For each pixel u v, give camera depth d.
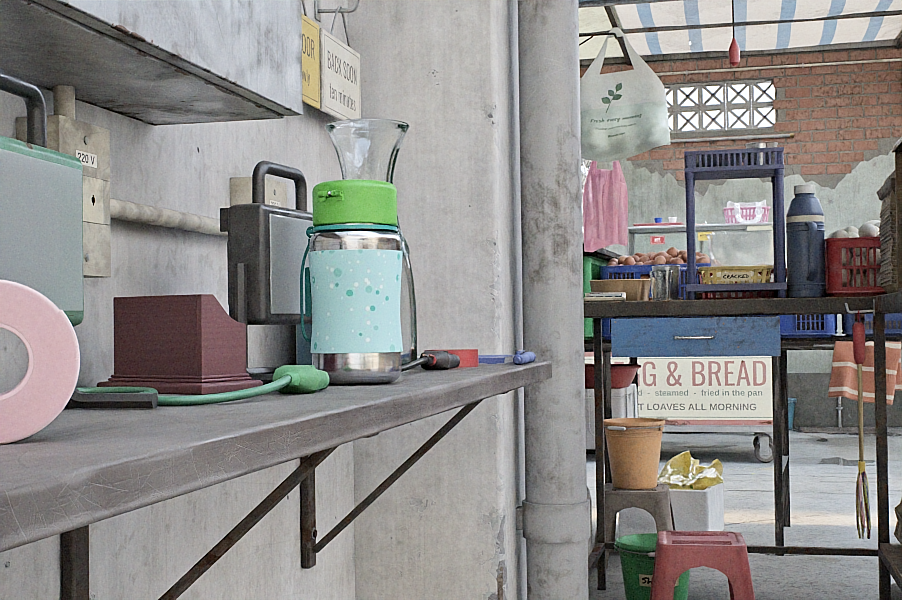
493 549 1.588
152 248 1.077
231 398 0.739
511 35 1.711
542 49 1.643
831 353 9.396
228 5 0.901
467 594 1.594
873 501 5.544
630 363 5.096
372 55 1.637
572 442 1.635
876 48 9.358
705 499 4.482
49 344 0.507
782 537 4.304
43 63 0.824
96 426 0.586
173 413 0.667
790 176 9.489
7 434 0.500
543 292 1.637
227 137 1.242
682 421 7.122
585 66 9.872
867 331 4.233
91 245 0.907
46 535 0.397
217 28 0.881
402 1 1.629
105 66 0.837
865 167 9.363
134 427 0.577
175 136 1.126
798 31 8.796
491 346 1.593
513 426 1.667
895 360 4.142
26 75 0.862
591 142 3.569
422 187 1.618
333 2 1.584
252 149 1.307
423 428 1.612
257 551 1.299
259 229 0.981
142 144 1.063
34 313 0.505
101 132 0.924
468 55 1.607
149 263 1.071
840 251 3.031
